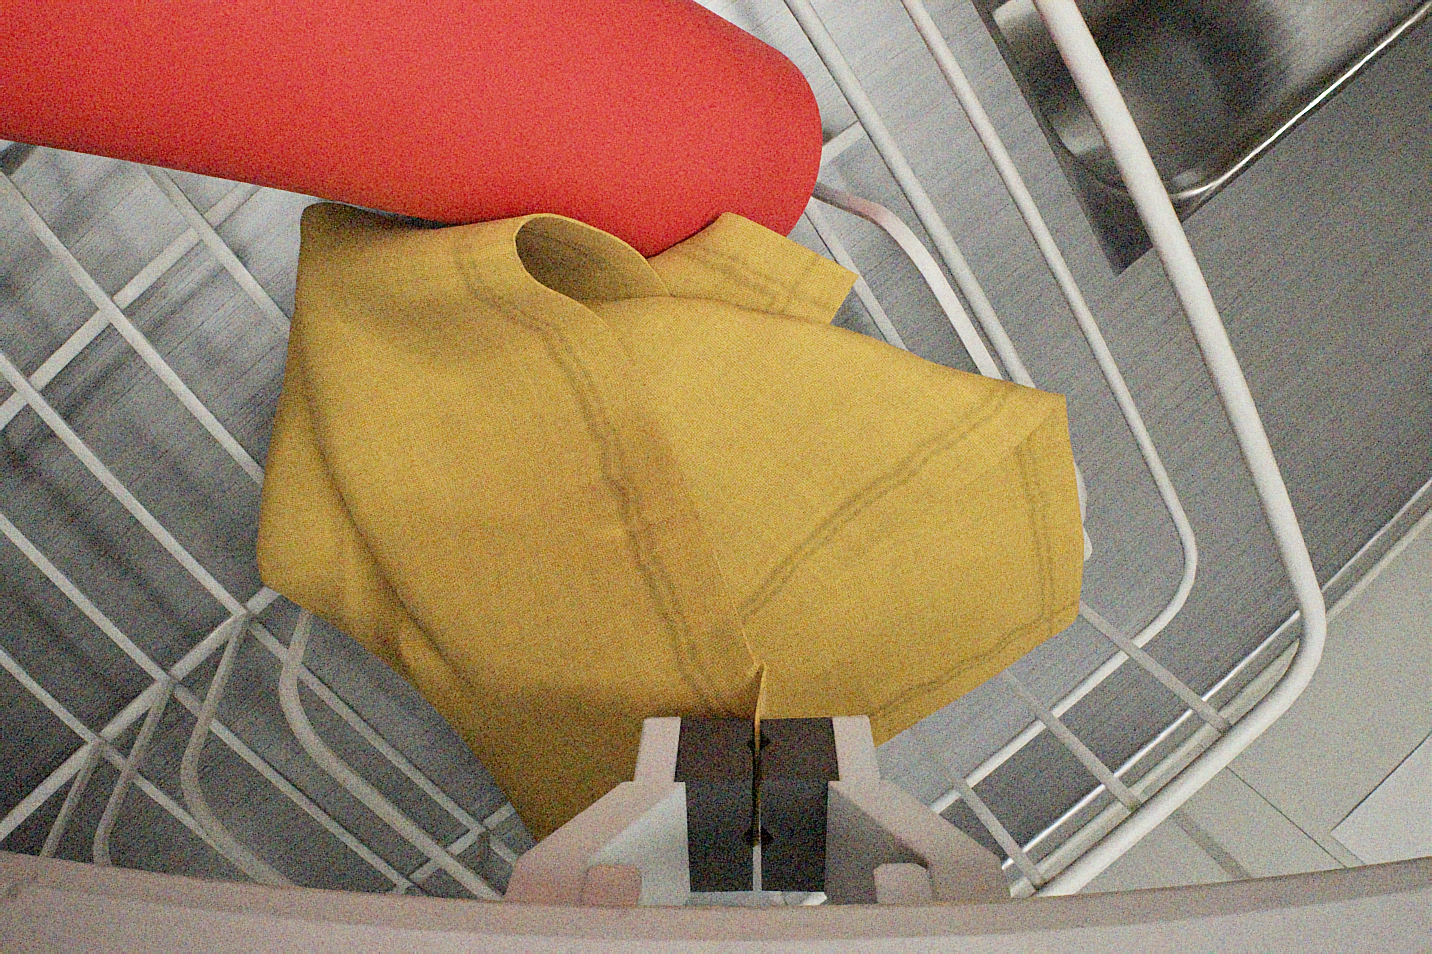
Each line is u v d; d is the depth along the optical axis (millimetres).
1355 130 324
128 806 282
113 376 243
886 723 223
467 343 179
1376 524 325
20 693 262
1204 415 344
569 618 161
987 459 188
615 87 157
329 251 179
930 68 276
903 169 259
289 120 123
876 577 207
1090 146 378
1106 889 303
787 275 186
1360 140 326
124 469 252
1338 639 317
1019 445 208
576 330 179
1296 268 335
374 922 85
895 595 210
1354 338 354
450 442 186
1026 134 291
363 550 195
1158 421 339
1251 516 366
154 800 284
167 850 291
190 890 88
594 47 151
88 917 83
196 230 218
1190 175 321
